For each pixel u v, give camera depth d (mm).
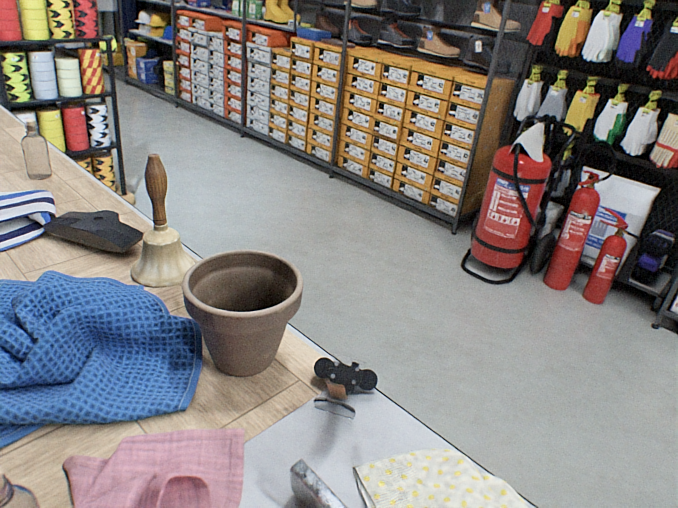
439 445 454
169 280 625
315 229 3139
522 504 387
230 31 4302
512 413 1940
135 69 5759
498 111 3082
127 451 403
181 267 639
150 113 5002
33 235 697
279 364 525
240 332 443
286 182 3761
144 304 558
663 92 2549
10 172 881
